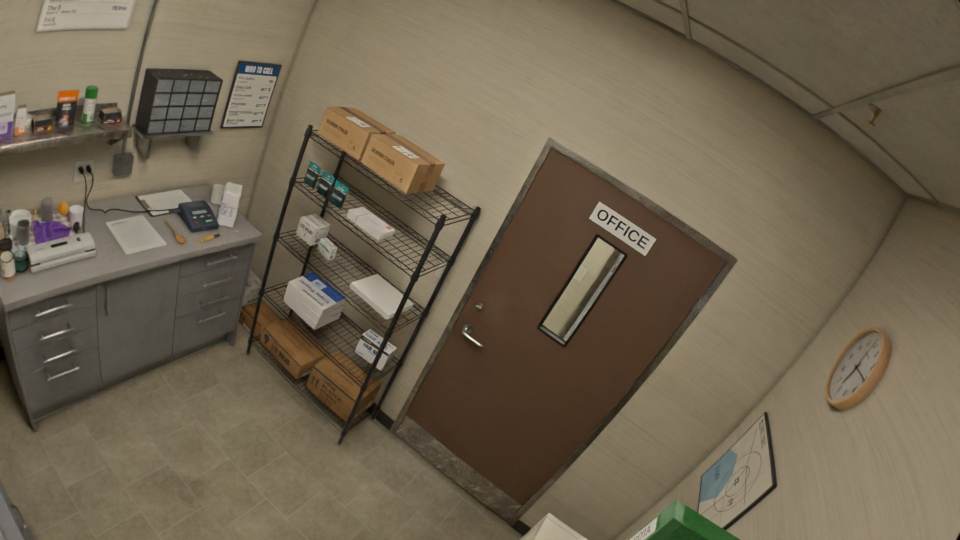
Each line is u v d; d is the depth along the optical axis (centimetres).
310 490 233.0
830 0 61.6
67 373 168.5
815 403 140.0
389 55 235.9
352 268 258.2
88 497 157.7
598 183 203.8
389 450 282.6
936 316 90.8
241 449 232.3
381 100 244.2
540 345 234.2
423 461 287.2
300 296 260.6
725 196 180.3
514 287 233.6
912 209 132.9
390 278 267.3
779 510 117.9
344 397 263.2
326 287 274.1
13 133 126.1
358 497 243.7
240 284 263.7
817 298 169.7
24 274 138.8
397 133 244.2
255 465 228.7
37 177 159.2
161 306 214.8
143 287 197.3
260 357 294.7
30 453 150.1
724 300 189.3
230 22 211.5
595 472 236.0
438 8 217.6
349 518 229.6
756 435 168.0
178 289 220.1
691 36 166.0
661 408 212.4
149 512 173.3
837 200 158.0
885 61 65.0
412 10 224.0
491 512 274.5
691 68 174.3
